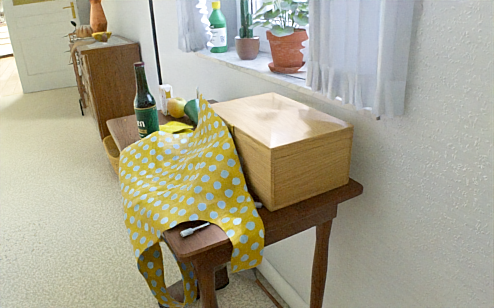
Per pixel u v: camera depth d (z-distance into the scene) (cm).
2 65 713.1
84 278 139.2
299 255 111.2
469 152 52.8
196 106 112.7
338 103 77.0
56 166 237.4
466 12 47.5
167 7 169.6
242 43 119.3
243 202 65.9
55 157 251.4
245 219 61.4
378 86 60.1
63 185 212.2
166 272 142.1
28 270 143.0
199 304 126.3
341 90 71.1
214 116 76.8
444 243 60.9
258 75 105.3
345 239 87.8
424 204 63.3
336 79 70.8
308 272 108.6
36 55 432.0
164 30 182.8
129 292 132.2
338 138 67.6
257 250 61.4
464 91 51.2
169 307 64.8
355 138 76.2
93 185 211.0
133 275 140.8
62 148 266.5
